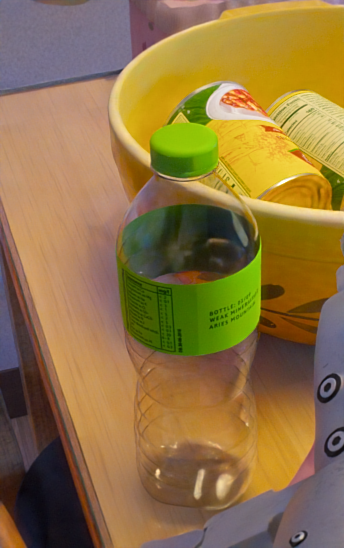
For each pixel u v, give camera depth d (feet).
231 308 1.363
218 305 1.347
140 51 2.929
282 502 0.828
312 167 2.024
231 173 2.011
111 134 1.923
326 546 0.604
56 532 2.744
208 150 1.280
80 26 4.192
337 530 0.616
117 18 4.223
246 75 2.422
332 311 0.893
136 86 2.148
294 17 2.379
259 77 2.436
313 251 1.620
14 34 4.121
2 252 3.144
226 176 2.018
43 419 3.628
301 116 2.207
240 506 0.869
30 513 2.826
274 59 2.430
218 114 2.085
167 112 2.294
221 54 2.366
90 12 4.170
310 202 2.075
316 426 0.800
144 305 1.364
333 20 2.387
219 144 2.049
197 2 2.671
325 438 0.773
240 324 1.392
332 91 2.469
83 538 2.715
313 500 0.674
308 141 2.159
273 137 2.048
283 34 2.401
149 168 1.753
